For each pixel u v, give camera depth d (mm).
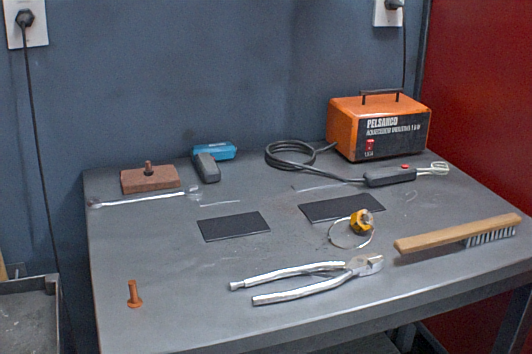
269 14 1128
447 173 1139
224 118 1198
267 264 820
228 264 817
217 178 1068
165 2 1040
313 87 1243
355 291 759
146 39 1059
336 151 1240
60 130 1075
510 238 890
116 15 1017
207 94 1159
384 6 1202
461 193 1051
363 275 793
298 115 1262
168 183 1040
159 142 1168
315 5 1155
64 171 1117
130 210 964
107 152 1134
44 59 1002
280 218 951
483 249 859
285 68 1197
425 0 1233
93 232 890
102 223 918
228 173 1119
